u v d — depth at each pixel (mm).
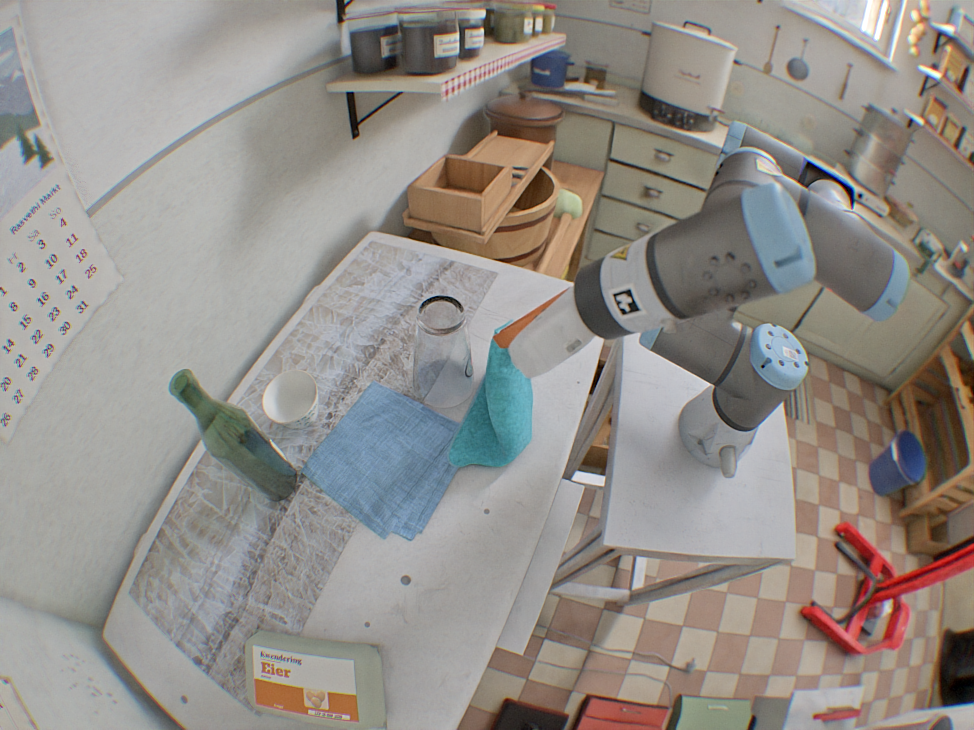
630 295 252
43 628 189
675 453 542
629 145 1407
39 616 200
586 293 285
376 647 364
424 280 715
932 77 631
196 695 273
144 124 318
